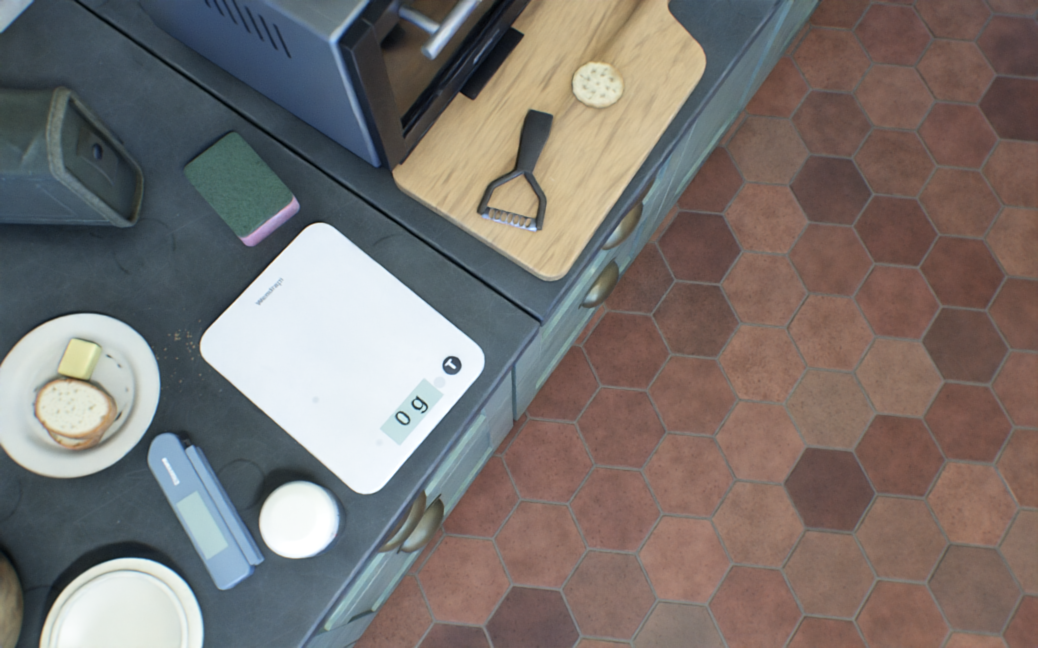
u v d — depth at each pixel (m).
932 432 1.708
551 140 0.845
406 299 0.800
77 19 0.897
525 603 1.616
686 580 1.629
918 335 1.760
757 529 1.655
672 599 1.621
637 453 1.692
